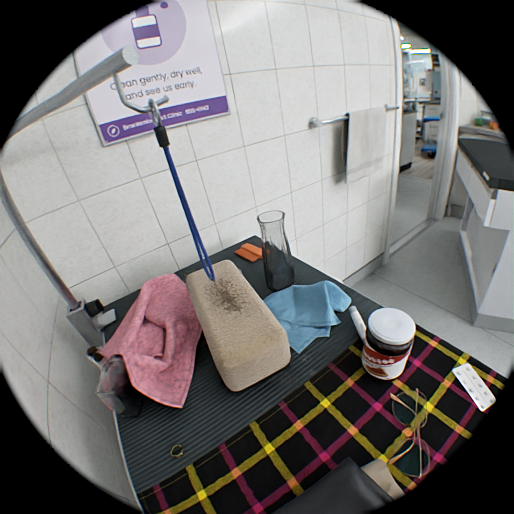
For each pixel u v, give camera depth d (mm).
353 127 1055
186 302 661
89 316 602
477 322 1243
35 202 616
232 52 745
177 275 792
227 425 381
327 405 379
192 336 553
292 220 1190
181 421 397
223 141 857
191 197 874
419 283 1654
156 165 768
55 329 594
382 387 383
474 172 1176
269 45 797
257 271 730
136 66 612
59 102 325
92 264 772
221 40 711
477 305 1238
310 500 244
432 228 2201
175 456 343
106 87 595
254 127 899
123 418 413
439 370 382
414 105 4846
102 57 554
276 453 332
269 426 368
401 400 358
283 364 420
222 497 291
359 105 1140
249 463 326
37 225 640
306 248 1327
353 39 967
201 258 471
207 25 657
